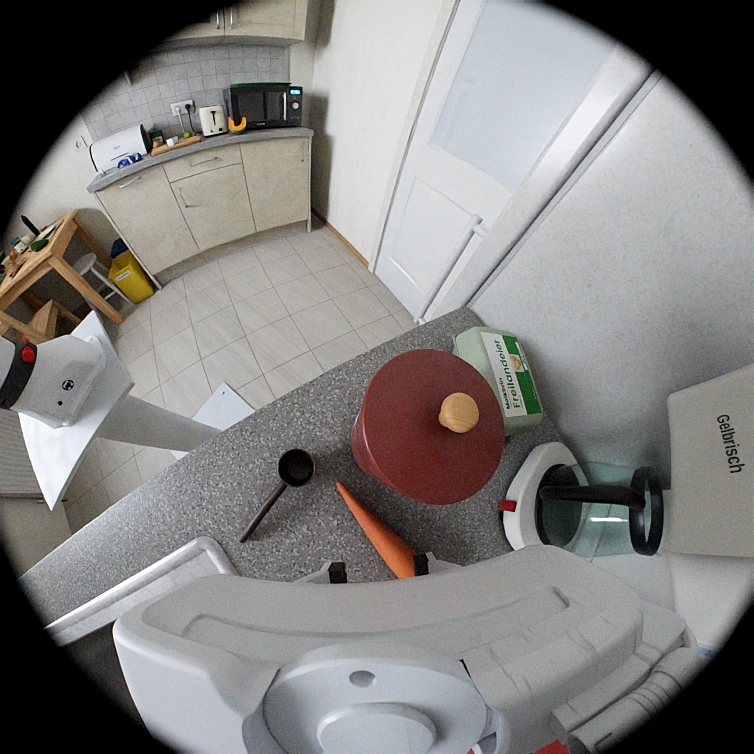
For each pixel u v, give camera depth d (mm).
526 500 221
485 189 630
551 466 248
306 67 526
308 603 61
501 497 252
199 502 162
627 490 109
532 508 219
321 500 200
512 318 321
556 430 324
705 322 90
